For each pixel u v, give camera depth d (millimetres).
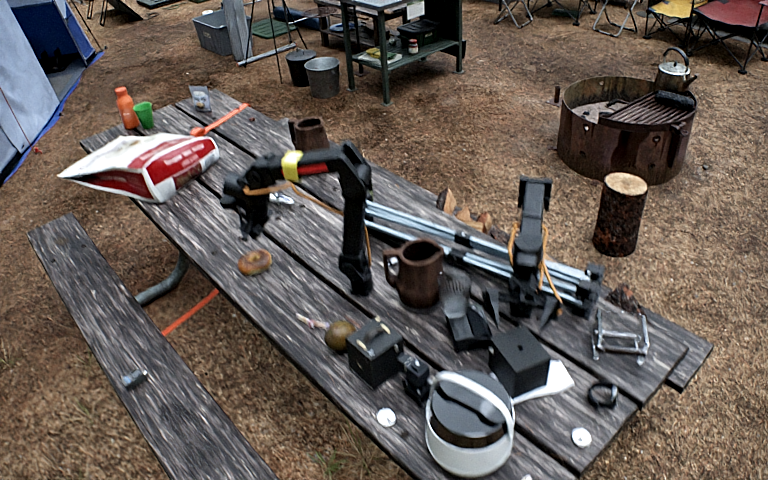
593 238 2873
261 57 5337
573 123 3316
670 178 3297
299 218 1922
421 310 1517
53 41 5732
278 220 1919
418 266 1432
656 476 1867
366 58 4370
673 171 3277
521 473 1145
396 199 1974
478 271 1652
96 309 2081
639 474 1880
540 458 1169
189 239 1867
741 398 2077
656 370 1323
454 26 4616
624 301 1851
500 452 1086
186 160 2097
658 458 1920
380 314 1541
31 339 2583
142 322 2014
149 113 2526
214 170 2218
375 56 4354
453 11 4550
